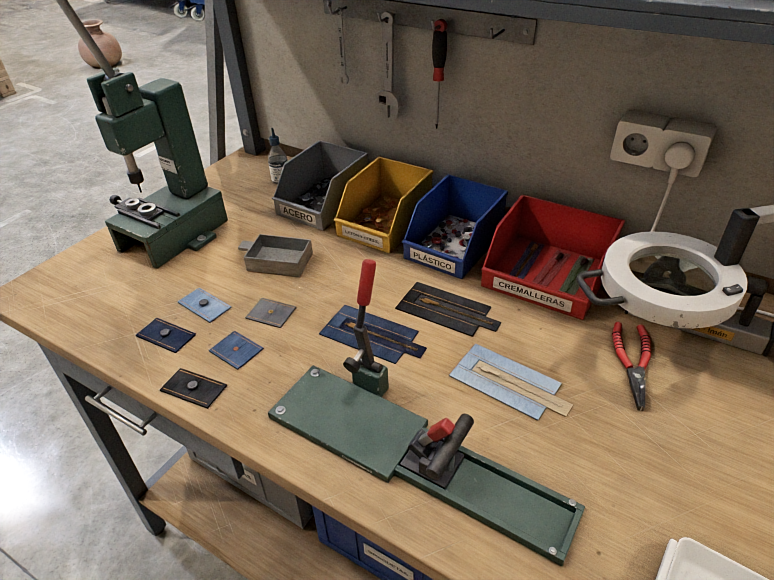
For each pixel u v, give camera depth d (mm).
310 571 1396
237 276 1135
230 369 950
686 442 817
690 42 881
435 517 744
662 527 727
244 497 1548
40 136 3740
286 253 1179
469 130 1163
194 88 4290
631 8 715
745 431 829
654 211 1055
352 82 1251
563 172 1106
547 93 1037
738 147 926
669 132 920
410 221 1130
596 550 707
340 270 1138
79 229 2916
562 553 692
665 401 872
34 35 5329
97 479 1837
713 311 743
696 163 925
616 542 714
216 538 1466
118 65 4697
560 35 972
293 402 875
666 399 874
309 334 1005
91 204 3094
